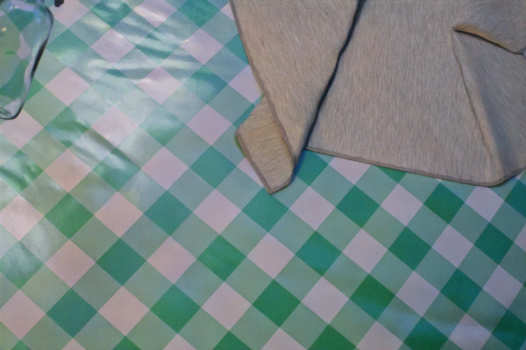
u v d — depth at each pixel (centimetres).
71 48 74.7
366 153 75.4
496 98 80.6
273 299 68.2
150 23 77.4
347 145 75.4
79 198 68.8
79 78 73.6
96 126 71.9
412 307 70.0
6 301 64.0
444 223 73.9
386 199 73.9
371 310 69.2
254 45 78.2
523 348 70.1
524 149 78.8
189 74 75.7
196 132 73.4
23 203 67.7
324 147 74.9
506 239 74.4
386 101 78.2
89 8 76.9
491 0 85.2
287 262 69.7
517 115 80.4
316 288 69.2
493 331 70.3
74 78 73.5
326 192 73.1
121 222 68.6
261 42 78.5
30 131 70.6
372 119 77.0
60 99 72.4
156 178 70.8
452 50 82.3
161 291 66.8
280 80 76.0
